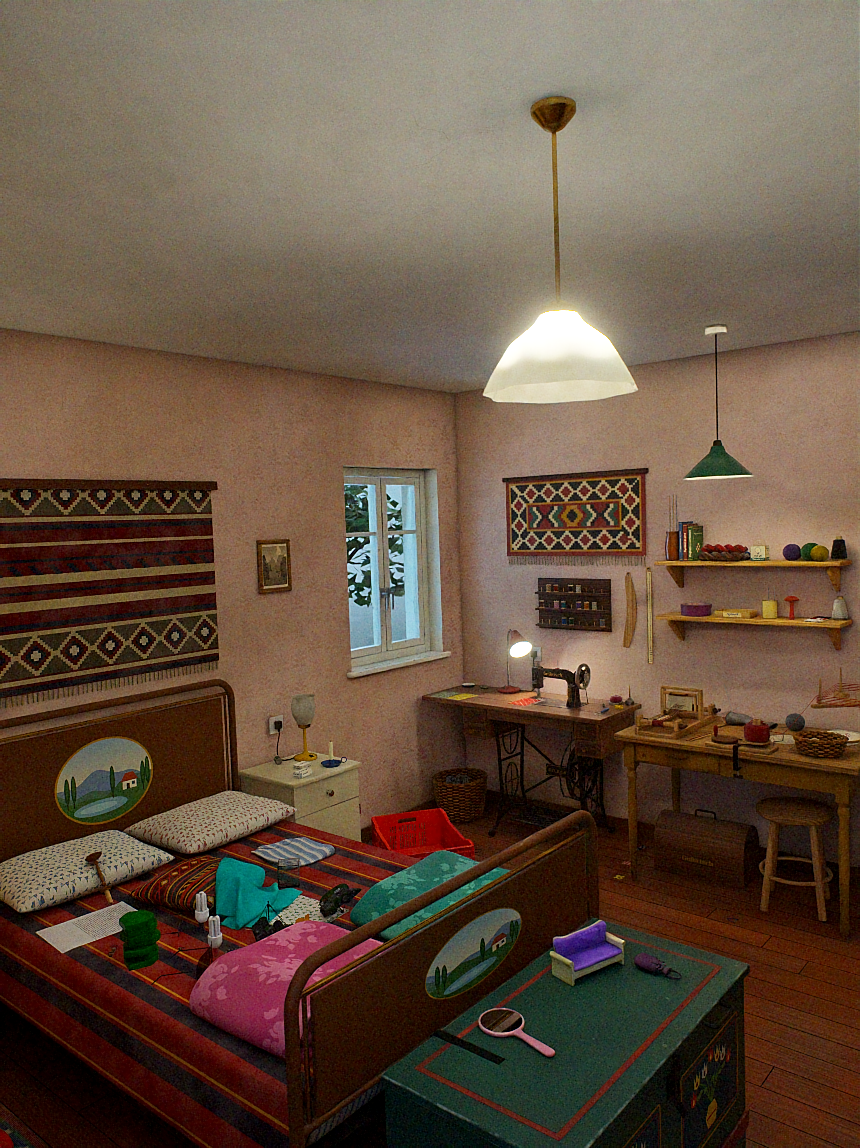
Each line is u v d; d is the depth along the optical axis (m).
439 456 5.408
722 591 4.485
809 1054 2.874
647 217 2.368
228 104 1.655
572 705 4.752
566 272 2.874
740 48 1.518
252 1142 2.046
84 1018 2.552
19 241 2.385
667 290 3.152
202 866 3.073
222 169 1.954
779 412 4.241
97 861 3.118
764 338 4.097
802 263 2.865
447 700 5.080
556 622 5.122
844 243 2.663
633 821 4.252
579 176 2.065
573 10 1.387
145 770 3.793
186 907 2.903
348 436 4.803
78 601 3.610
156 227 2.312
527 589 5.257
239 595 4.250
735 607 4.447
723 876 4.190
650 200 2.240
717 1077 2.285
